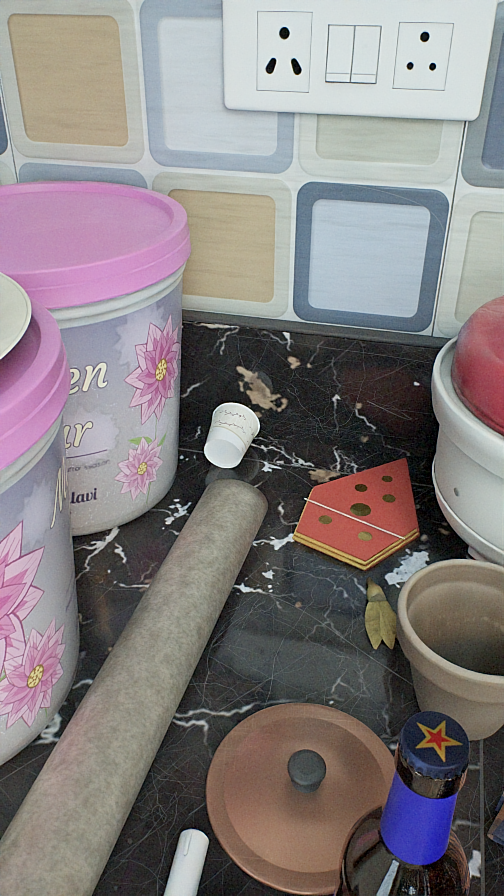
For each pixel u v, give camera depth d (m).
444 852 0.308
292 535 0.719
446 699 0.496
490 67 0.618
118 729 0.487
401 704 0.557
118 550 0.700
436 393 0.576
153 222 0.656
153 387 0.664
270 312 0.794
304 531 0.708
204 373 0.840
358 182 0.697
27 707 0.501
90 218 0.662
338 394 0.811
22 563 0.437
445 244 0.710
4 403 0.379
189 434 0.870
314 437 0.850
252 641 0.608
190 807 0.489
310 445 0.851
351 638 0.611
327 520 0.721
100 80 0.704
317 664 0.588
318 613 0.634
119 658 0.538
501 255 0.701
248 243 0.758
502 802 0.491
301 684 0.572
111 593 0.653
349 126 0.671
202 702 0.558
